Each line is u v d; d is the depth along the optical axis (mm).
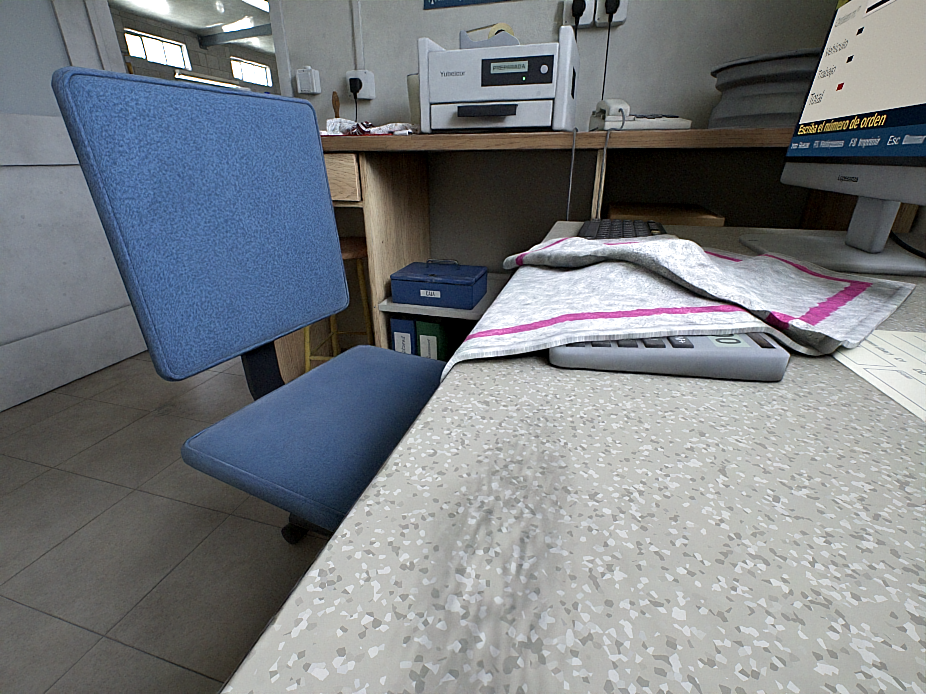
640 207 1195
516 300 402
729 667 121
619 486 188
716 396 258
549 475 195
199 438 698
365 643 128
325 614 136
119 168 578
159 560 1024
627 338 293
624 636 129
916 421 233
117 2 5816
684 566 151
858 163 553
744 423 232
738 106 1006
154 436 1481
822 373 284
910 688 116
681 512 174
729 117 1027
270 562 1018
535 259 510
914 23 492
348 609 137
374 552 157
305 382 857
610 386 269
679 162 1324
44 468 1331
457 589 144
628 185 1387
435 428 229
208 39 7235
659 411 243
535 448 213
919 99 461
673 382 274
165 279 636
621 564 152
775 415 239
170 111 626
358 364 921
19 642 852
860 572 149
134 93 586
